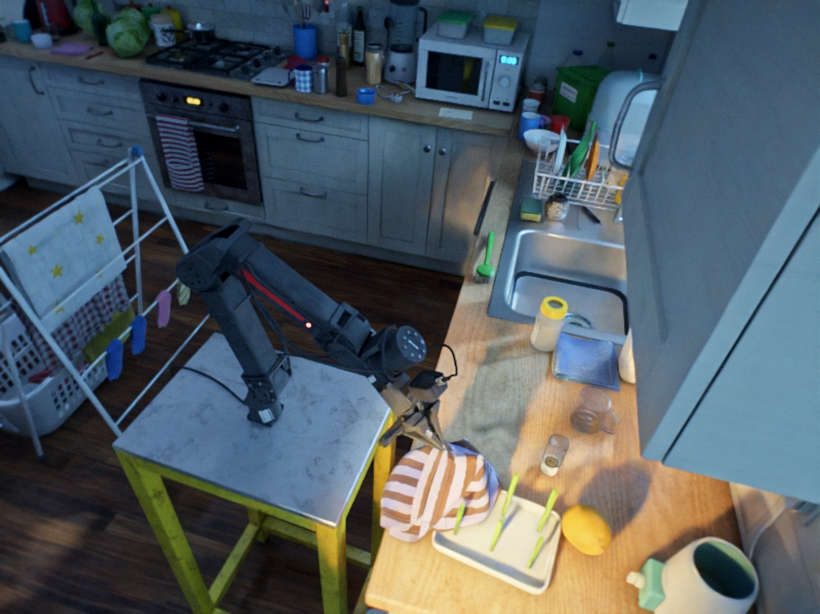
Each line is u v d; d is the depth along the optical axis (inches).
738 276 14.45
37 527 71.52
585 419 43.60
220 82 101.74
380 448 49.50
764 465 17.98
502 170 80.87
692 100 23.80
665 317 20.94
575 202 74.56
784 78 15.03
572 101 92.65
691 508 40.05
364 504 76.92
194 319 103.73
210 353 47.32
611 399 47.69
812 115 12.39
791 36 15.17
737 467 18.35
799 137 12.78
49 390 78.39
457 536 37.12
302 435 41.43
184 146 110.15
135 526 72.44
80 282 64.15
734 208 15.72
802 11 14.82
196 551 70.44
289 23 115.62
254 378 38.32
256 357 37.27
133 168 71.74
